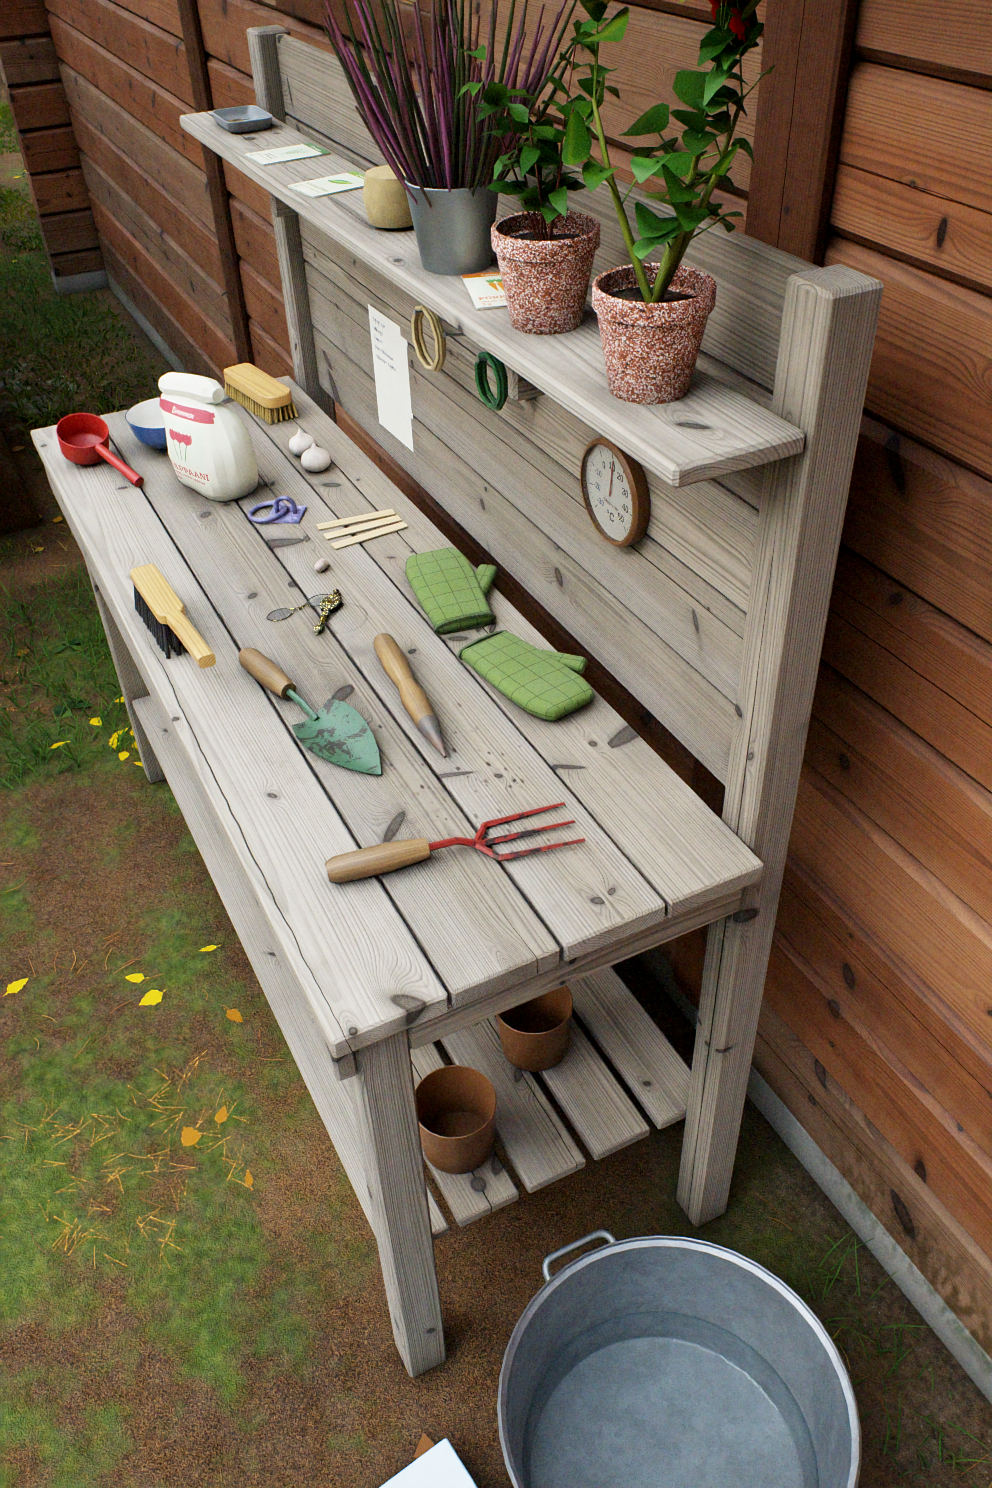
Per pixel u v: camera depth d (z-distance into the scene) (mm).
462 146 1292
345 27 2171
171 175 3760
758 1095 2052
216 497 2033
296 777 1487
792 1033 1896
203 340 4071
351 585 1830
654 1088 1825
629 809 1427
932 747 1395
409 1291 1590
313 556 1900
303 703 1571
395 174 1376
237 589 1830
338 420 2997
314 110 1972
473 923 1293
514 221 1250
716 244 1143
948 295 1158
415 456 2049
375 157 1807
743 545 1256
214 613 1780
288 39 1986
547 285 1206
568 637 2184
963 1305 1678
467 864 1362
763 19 1258
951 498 1229
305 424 2282
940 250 1143
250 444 1999
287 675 1654
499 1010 1328
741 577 1277
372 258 1478
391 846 1341
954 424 1194
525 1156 1742
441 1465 1601
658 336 1055
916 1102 1627
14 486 3638
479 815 1425
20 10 4731
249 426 2280
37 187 5098
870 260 1238
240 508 2054
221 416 1951
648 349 1066
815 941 1732
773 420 1074
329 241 2100
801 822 1668
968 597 1250
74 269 5342
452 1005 1238
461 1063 1869
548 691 1566
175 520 2004
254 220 3120
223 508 2031
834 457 1087
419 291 1379
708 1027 1627
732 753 1347
